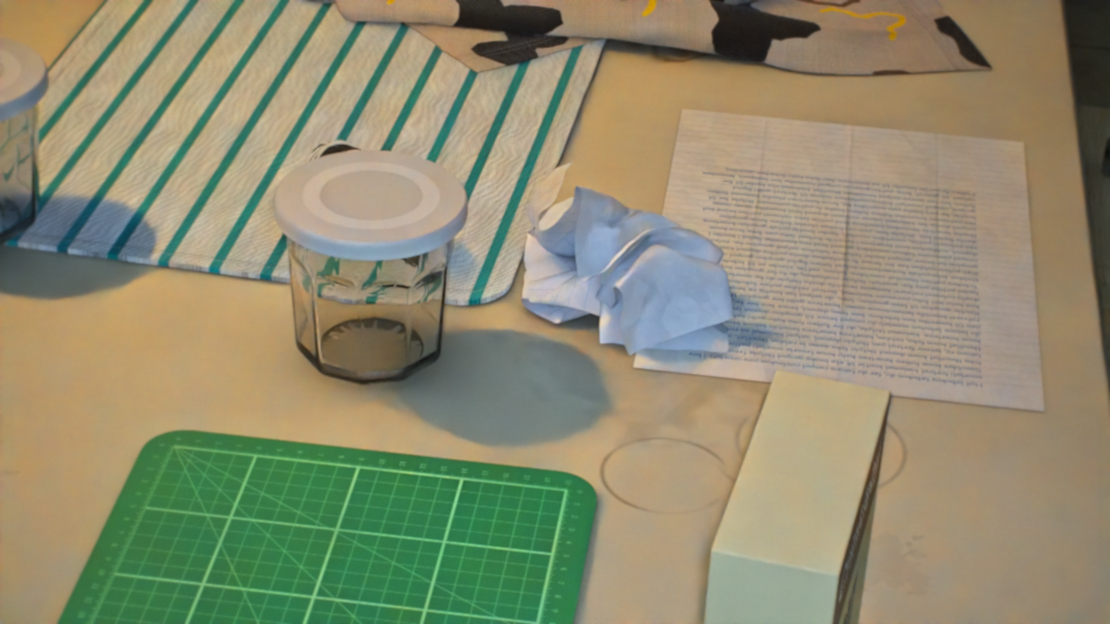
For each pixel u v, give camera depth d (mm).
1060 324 1288
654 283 1239
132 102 1451
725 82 1518
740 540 832
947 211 1386
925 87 1525
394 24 1560
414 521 1108
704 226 1359
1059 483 1163
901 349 1258
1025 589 1091
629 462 1162
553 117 1458
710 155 1432
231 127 1429
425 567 1079
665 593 1077
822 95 1509
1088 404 1223
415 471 1141
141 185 1365
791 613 832
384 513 1112
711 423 1193
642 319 1244
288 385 1206
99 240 1311
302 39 1535
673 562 1097
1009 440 1192
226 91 1469
